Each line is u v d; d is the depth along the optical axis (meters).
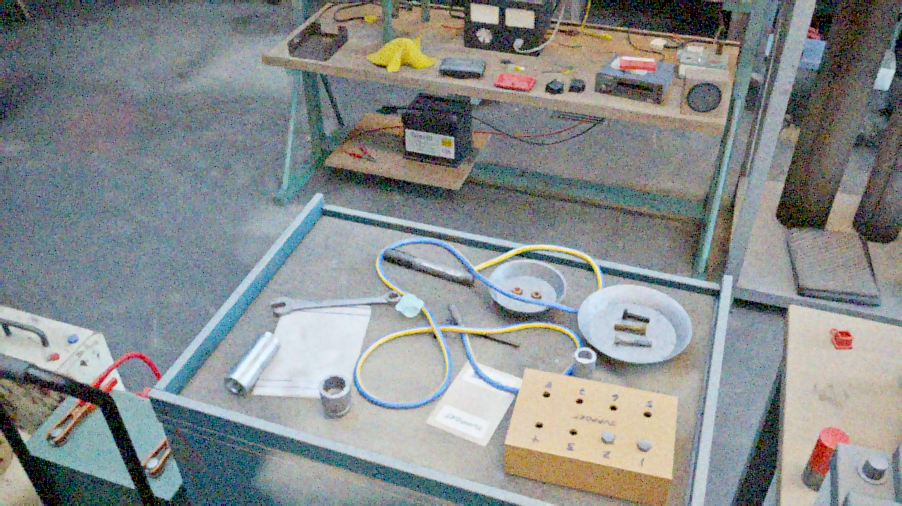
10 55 3.840
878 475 0.697
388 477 0.862
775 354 2.254
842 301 2.268
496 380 0.977
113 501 1.344
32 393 1.733
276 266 1.144
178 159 3.096
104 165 3.072
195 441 0.958
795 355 1.051
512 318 1.063
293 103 2.787
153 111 3.393
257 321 1.066
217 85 3.567
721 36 2.457
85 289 2.516
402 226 1.210
